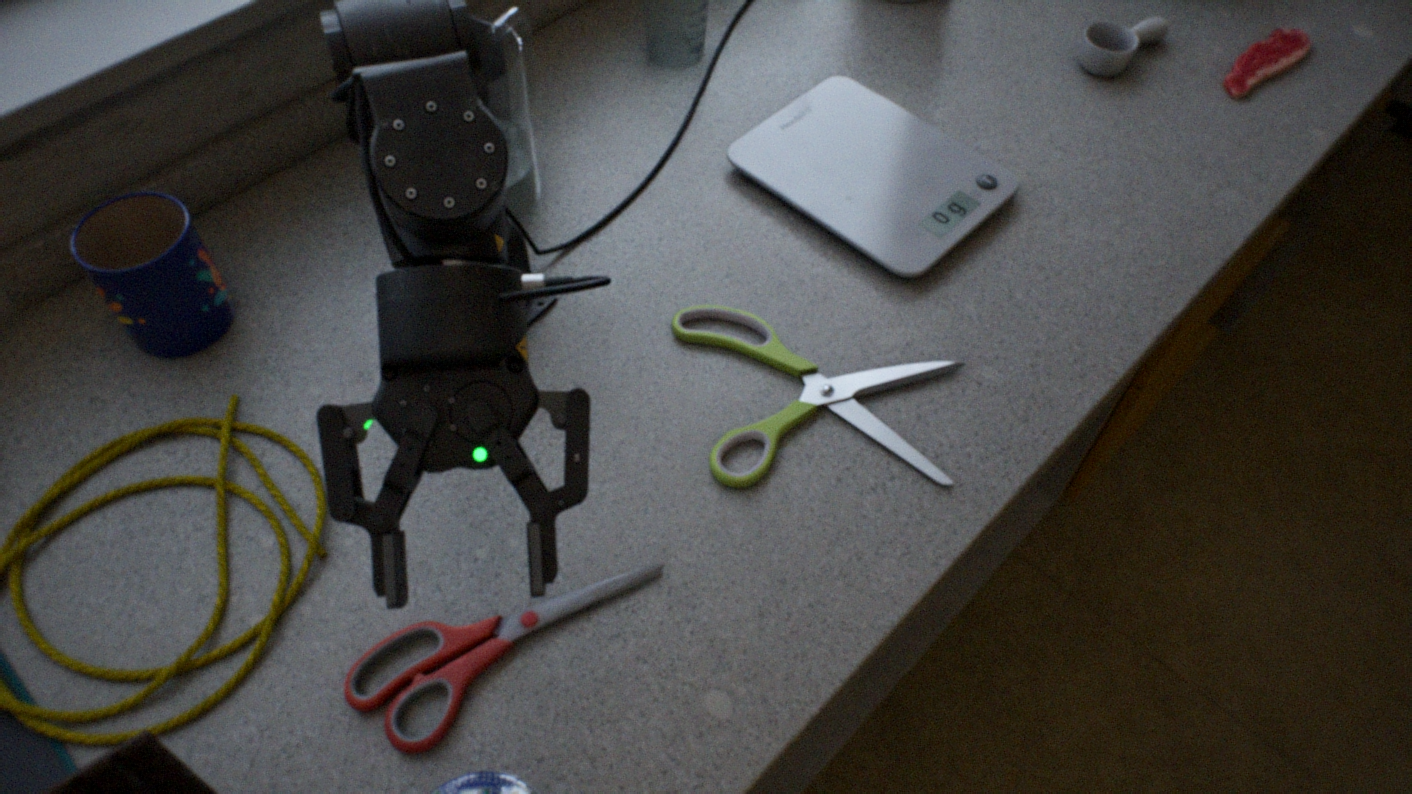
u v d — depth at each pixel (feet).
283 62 2.866
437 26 1.633
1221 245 2.860
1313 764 4.741
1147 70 3.342
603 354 2.597
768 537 2.286
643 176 3.003
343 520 1.641
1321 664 5.035
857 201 2.865
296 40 2.856
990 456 2.425
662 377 2.555
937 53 3.384
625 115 3.171
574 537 2.280
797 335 2.643
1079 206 2.949
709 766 1.982
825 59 3.357
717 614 2.173
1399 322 6.392
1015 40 3.434
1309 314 6.424
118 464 2.380
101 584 2.196
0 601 2.170
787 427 2.438
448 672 2.053
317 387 2.522
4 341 2.597
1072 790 4.657
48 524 2.283
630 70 3.309
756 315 2.683
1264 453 5.786
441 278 1.594
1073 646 5.076
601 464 2.397
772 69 3.321
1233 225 2.909
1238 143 3.126
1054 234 2.878
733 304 2.705
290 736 2.006
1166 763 4.735
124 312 2.428
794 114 3.093
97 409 2.474
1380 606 5.226
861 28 3.464
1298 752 4.773
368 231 2.852
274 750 1.990
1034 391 2.543
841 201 2.865
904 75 3.311
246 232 2.843
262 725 2.019
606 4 3.531
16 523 2.240
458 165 1.449
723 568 2.239
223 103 2.803
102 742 1.978
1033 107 3.219
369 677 2.080
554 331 2.641
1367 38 3.464
